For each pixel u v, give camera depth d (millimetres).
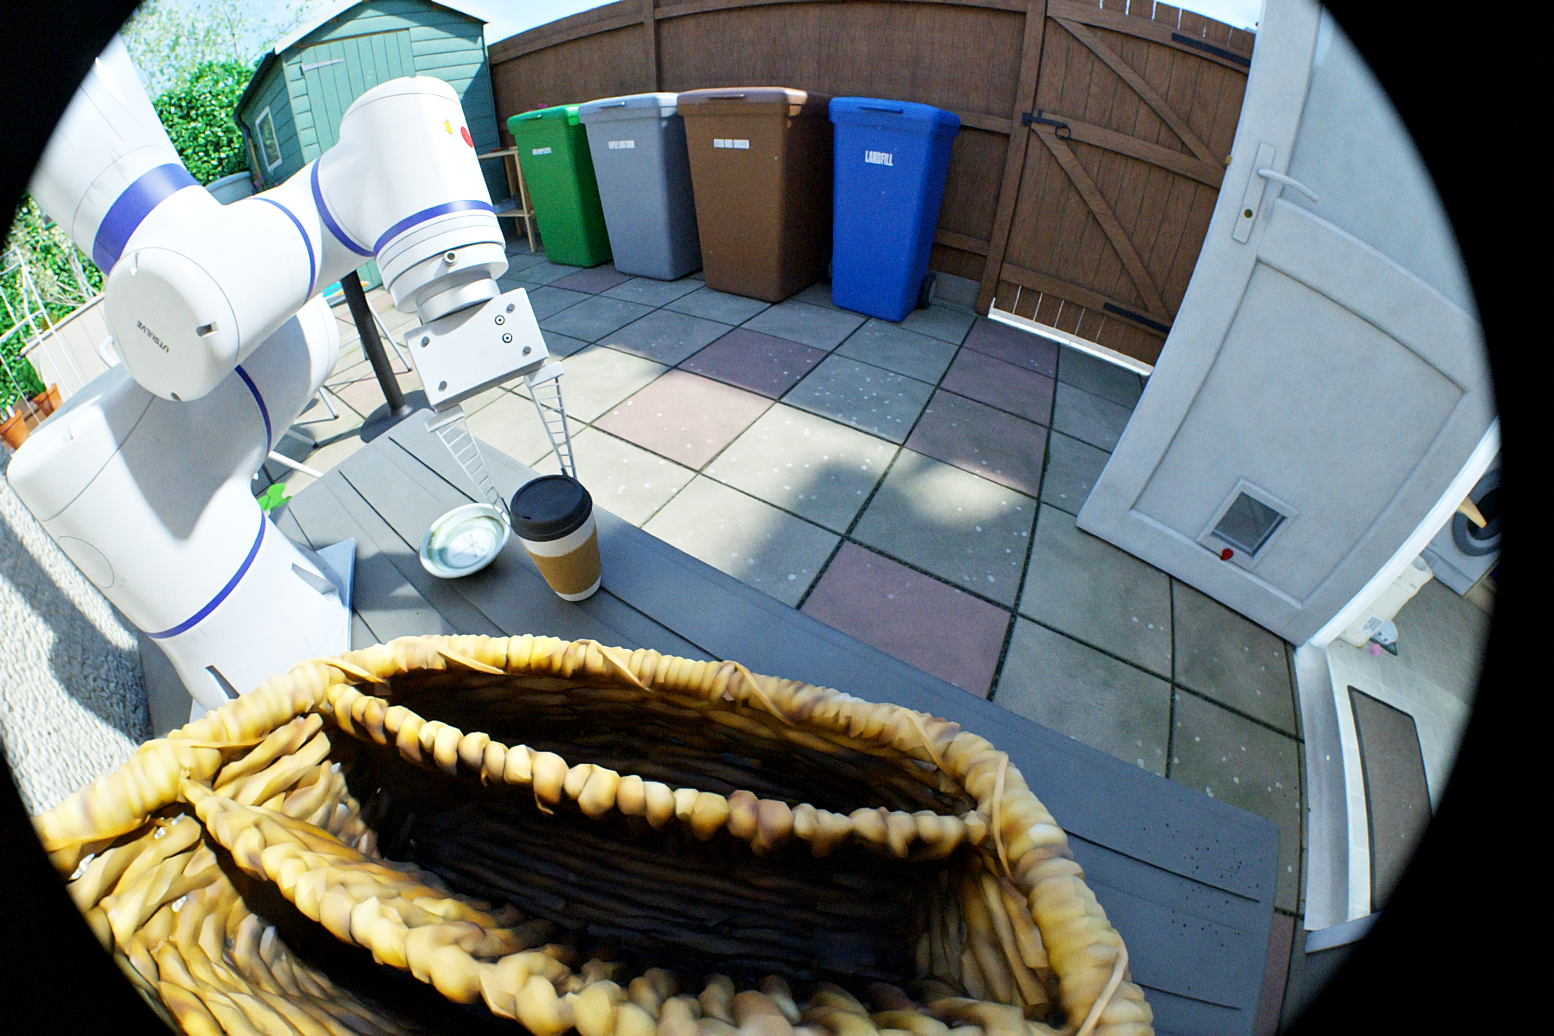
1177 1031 134
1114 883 227
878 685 360
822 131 1927
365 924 90
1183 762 723
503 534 456
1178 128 1267
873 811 165
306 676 182
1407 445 480
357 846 198
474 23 2577
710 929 227
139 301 143
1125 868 233
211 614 253
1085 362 2032
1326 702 709
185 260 151
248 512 296
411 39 2286
